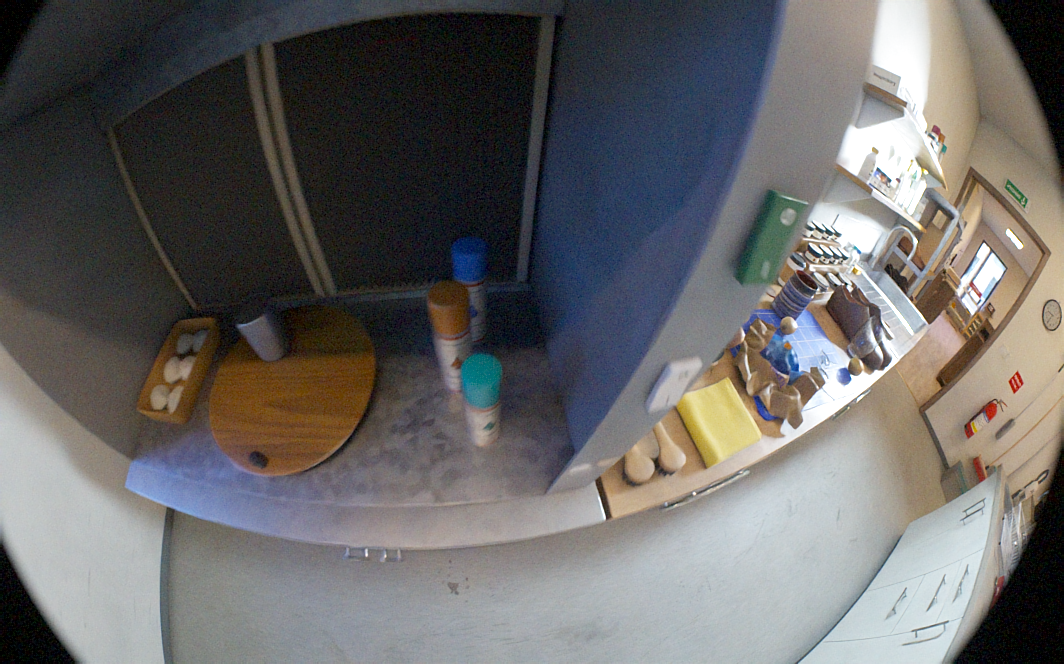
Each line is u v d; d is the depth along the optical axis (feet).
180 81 0.686
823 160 0.233
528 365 1.709
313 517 1.021
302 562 2.574
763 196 0.268
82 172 0.469
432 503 1.154
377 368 1.614
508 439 1.401
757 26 0.263
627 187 0.791
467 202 1.699
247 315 1.275
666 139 0.587
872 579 1.606
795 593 2.133
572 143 1.139
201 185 1.159
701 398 1.580
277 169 1.238
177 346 1.382
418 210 1.628
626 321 0.872
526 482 1.257
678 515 3.420
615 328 0.944
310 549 2.733
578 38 0.900
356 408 1.333
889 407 4.284
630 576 2.864
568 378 1.437
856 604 1.309
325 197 1.473
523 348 1.789
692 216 0.553
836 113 0.186
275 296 1.850
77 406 0.478
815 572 2.263
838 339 2.022
